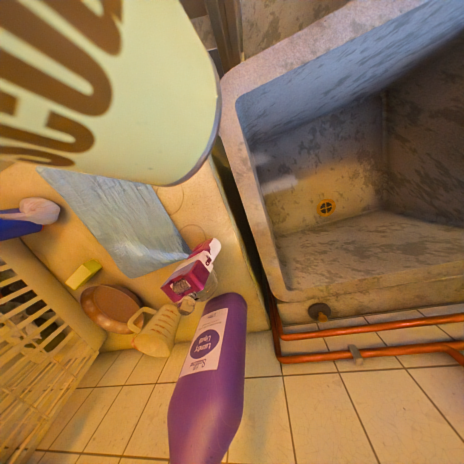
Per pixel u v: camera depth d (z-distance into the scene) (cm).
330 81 28.8
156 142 5.8
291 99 30.4
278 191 58.0
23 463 27.2
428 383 23.9
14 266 34.0
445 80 32.1
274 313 41.4
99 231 32.4
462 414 20.6
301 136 50.6
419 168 41.6
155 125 5.3
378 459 19.7
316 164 53.2
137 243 32.6
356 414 23.5
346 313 36.9
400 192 48.8
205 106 6.7
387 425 21.8
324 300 36.2
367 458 20.0
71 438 33.3
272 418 26.1
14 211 30.7
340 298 35.5
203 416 17.3
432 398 22.5
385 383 25.4
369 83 36.1
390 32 21.2
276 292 36.9
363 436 21.6
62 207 32.1
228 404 18.2
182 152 7.0
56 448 32.6
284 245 56.3
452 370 24.3
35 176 30.1
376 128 47.7
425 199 42.5
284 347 35.7
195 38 5.8
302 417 25.1
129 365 45.5
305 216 60.4
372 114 46.5
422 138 39.0
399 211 50.3
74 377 37.1
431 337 28.7
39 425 32.4
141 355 47.3
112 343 49.4
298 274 40.6
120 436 30.8
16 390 29.0
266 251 33.0
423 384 24.0
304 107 36.7
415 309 33.8
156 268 34.5
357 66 26.9
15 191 31.9
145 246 32.6
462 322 29.2
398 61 30.3
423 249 34.2
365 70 29.3
